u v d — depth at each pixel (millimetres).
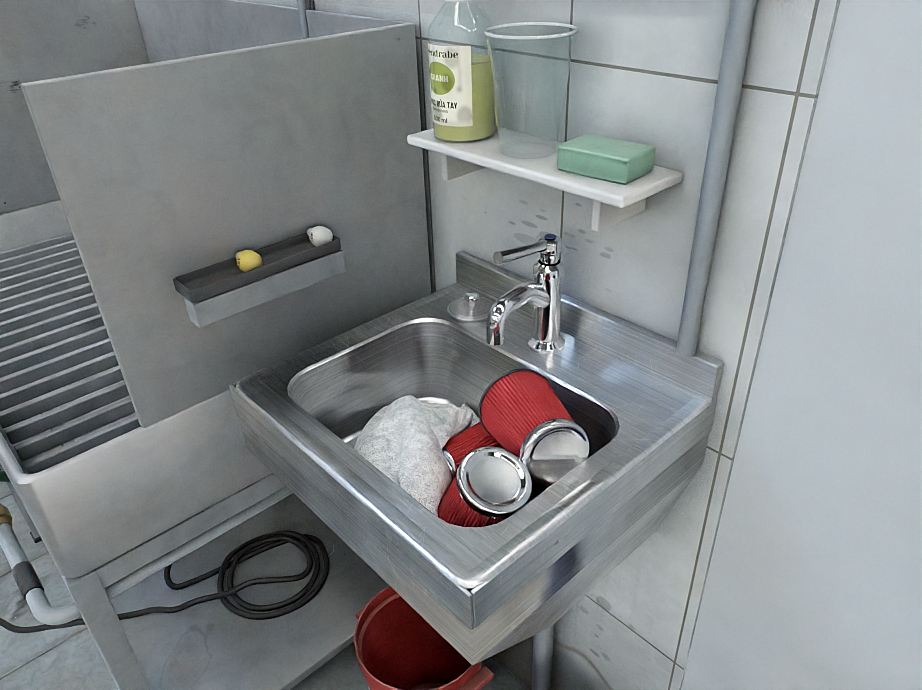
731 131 634
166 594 1410
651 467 724
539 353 866
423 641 1365
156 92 713
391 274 1026
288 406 791
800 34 576
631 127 729
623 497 704
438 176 994
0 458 883
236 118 780
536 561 625
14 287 1347
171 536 937
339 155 889
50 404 1037
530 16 770
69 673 1478
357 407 928
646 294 799
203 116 755
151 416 847
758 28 598
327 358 874
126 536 887
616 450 710
